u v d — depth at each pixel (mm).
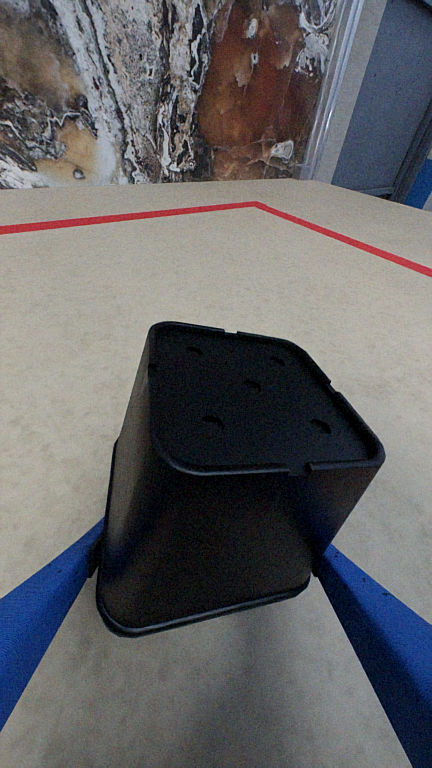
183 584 60
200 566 58
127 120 518
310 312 267
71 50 425
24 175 478
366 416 177
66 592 66
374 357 224
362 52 804
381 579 114
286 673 92
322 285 313
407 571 117
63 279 269
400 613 58
